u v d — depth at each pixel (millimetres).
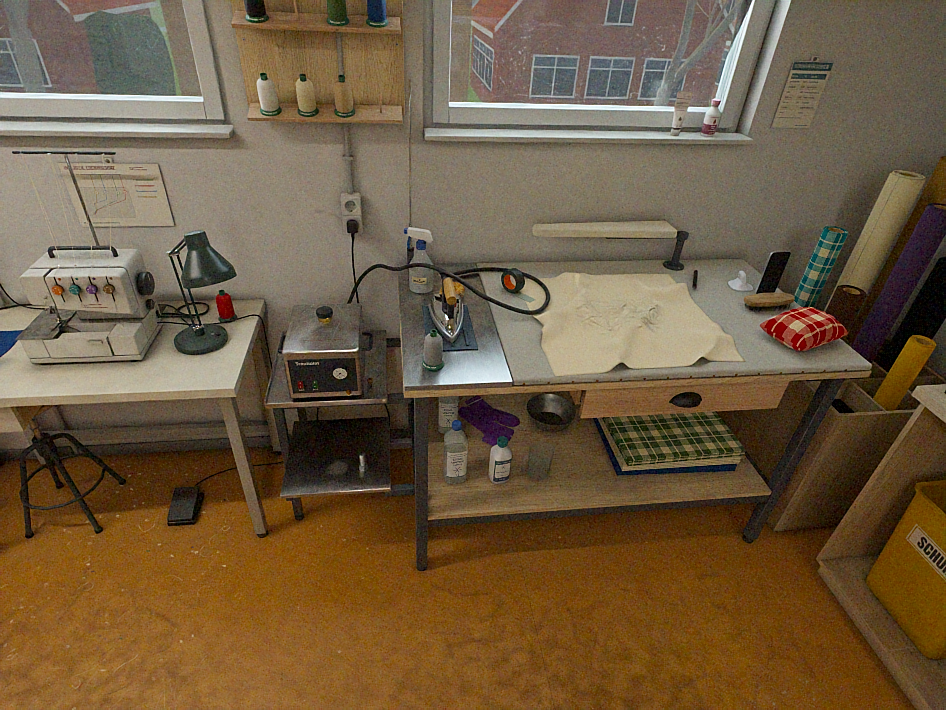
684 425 2156
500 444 1909
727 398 1686
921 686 1677
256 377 2303
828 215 2194
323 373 1778
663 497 1980
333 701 1663
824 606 1987
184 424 2398
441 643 1820
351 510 2245
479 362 1584
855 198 2165
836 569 2001
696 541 2193
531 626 1880
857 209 2194
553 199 2015
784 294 1911
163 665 1727
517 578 2026
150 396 1636
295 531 2151
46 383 1637
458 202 1978
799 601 1998
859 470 2082
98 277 1604
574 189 2003
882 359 2186
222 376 1700
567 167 1953
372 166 1869
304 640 1809
